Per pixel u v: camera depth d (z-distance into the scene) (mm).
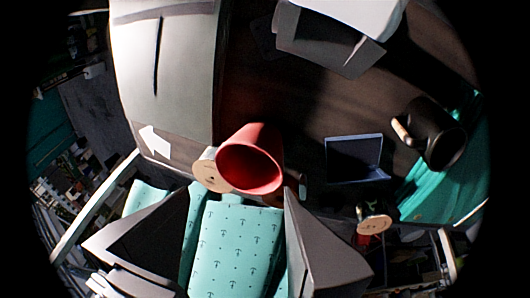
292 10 65
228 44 224
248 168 313
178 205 99
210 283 288
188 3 151
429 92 159
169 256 79
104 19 517
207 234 377
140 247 58
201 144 379
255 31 194
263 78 249
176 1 150
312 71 220
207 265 319
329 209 383
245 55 231
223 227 397
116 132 1748
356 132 258
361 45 68
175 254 85
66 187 5615
